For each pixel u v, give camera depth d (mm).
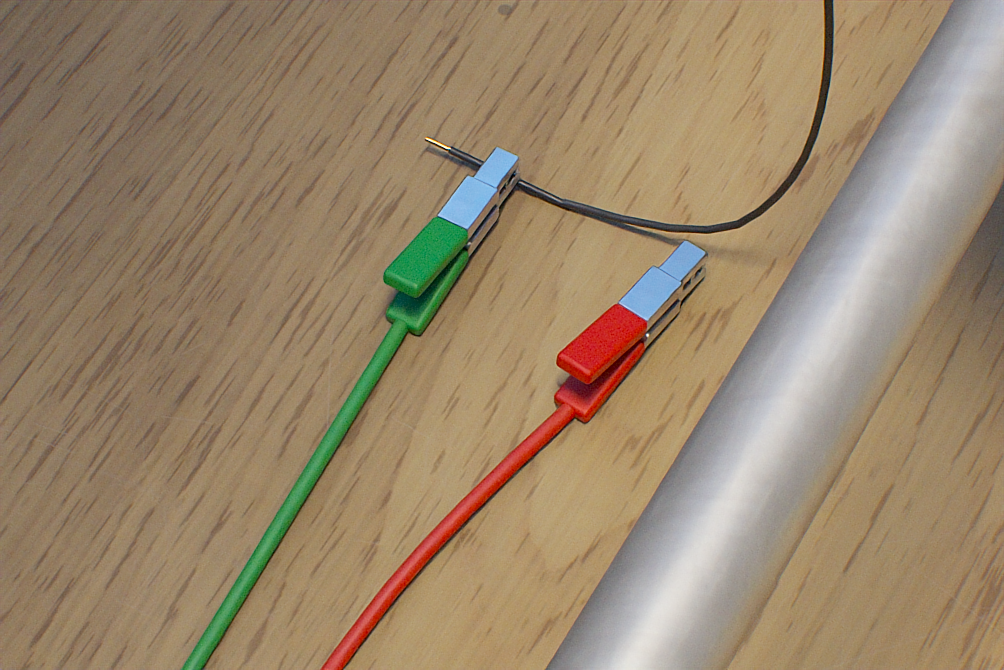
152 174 583
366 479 539
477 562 528
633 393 549
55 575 529
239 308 563
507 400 548
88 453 544
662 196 576
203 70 599
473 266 567
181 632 521
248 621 522
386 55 600
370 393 550
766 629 518
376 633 520
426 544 525
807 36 600
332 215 576
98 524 535
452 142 586
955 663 512
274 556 530
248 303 564
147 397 551
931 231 288
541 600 523
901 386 548
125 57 602
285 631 520
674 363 552
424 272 546
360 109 592
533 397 549
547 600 523
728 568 265
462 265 561
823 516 531
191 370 555
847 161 580
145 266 570
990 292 560
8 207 579
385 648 518
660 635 261
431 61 599
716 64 596
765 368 278
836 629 517
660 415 545
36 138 590
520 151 584
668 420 545
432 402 549
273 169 583
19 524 535
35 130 591
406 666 515
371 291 564
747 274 564
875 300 282
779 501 270
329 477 539
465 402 548
